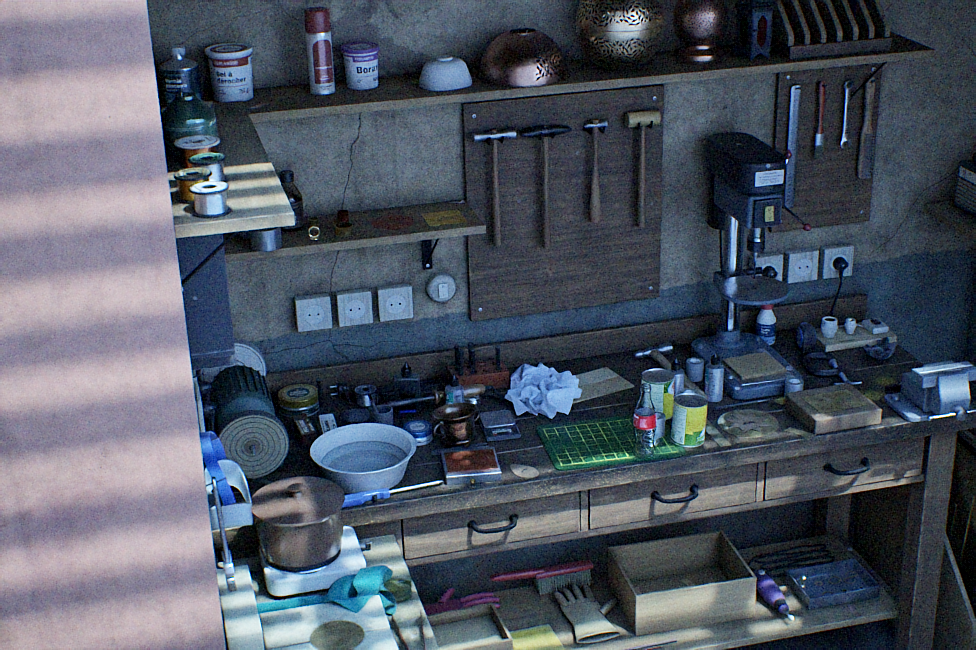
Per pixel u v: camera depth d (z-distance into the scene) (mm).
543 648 3673
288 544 2874
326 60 3225
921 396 3428
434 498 3166
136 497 2153
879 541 4133
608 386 3624
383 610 2773
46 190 1944
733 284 3599
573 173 3586
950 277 4014
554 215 3618
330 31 3221
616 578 3832
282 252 3282
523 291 3678
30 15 1853
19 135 1908
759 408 3502
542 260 3658
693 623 3744
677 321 3819
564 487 3241
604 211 3648
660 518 3402
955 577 3754
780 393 3557
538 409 3489
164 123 2349
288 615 2766
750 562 4004
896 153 3817
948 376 3350
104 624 2223
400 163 3482
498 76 3272
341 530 2938
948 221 3748
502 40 3289
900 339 4052
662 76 3327
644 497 3362
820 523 4157
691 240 3763
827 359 3727
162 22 3215
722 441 3353
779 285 3584
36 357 2031
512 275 3653
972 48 3753
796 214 3791
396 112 3431
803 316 3912
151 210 1991
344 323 3570
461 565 3975
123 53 1900
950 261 3993
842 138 3712
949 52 3740
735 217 3511
